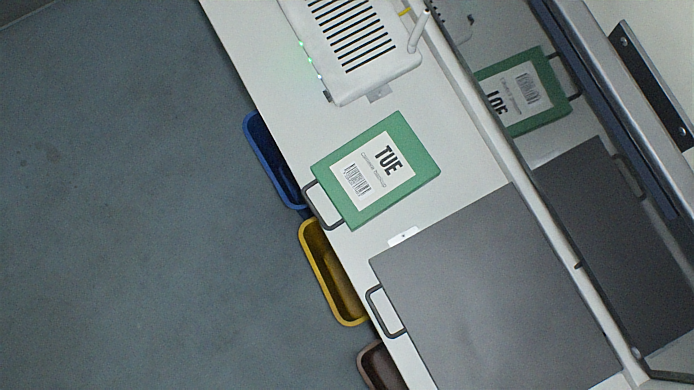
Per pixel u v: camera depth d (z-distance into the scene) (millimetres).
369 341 2165
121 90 2309
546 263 1084
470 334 1068
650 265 657
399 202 1160
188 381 2151
